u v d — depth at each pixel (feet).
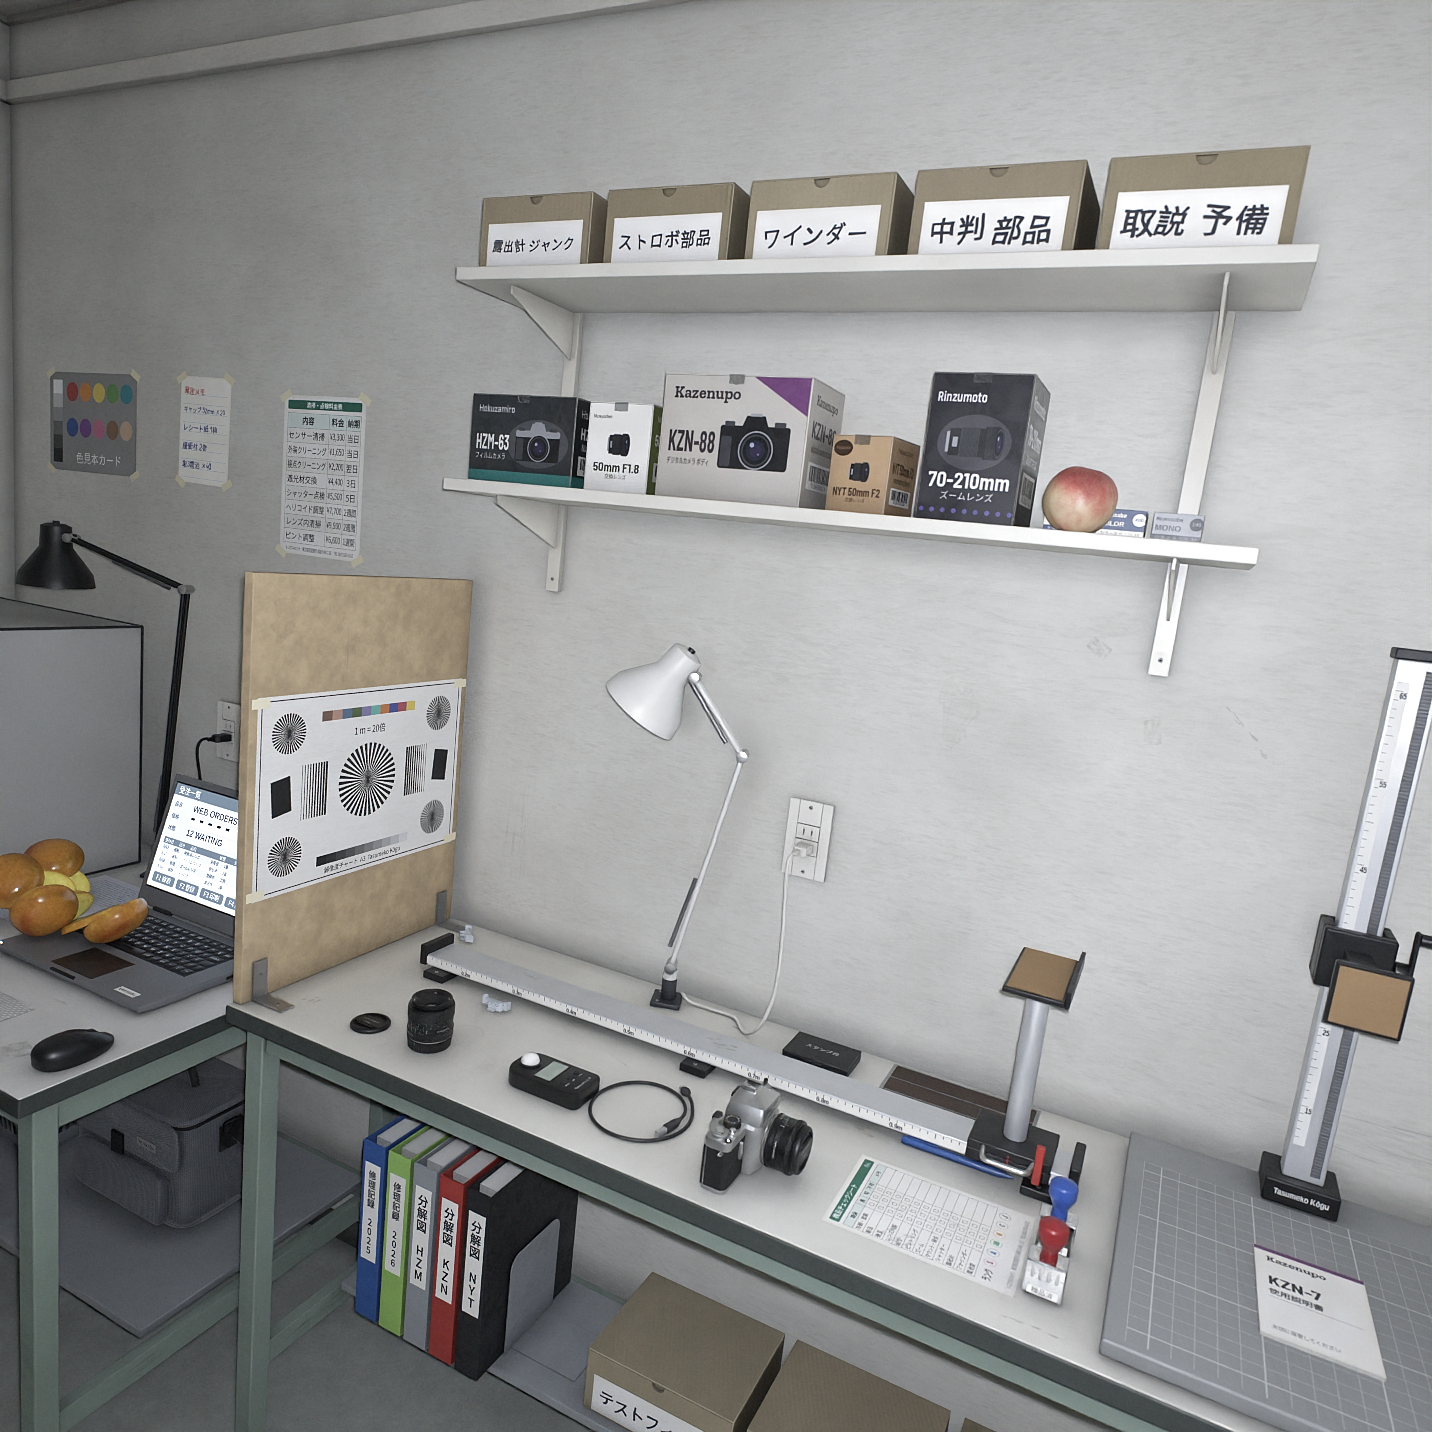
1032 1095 3.986
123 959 5.320
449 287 5.583
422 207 5.607
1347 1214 3.882
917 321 4.472
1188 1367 3.015
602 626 5.373
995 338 4.333
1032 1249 3.373
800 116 4.608
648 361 5.085
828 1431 4.521
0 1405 5.327
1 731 5.915
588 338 5.225
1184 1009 4.280
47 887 5.382
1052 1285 3.302
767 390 4.223
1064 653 4.344
